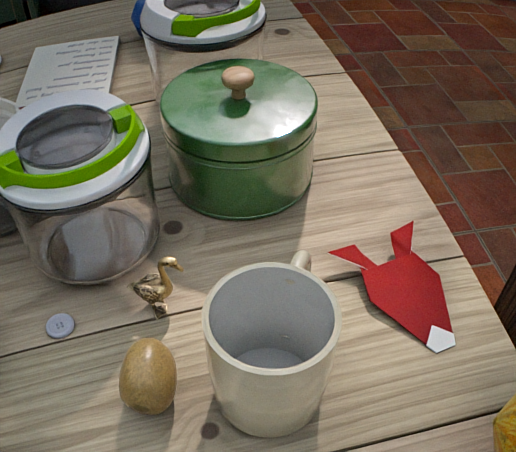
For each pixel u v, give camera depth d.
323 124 0.558
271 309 0.406
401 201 0.511
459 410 0.426
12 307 0.476
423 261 0.468
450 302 0.465
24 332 0.465
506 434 0.359
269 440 0.421
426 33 1.918
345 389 0.435
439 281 0.463
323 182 0.522
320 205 0.510
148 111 0.575
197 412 0.431
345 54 1.841
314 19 1.950
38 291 0.481
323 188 0.519
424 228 0.497
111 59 0.608
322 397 0.433
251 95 0.452
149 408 0.407
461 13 2.014
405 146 1.623
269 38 0.632
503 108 1.717
